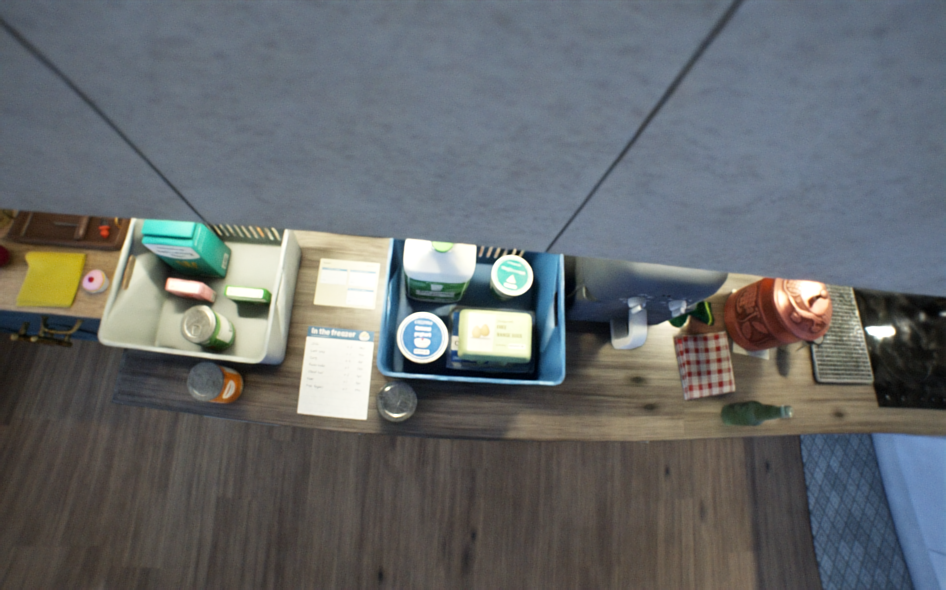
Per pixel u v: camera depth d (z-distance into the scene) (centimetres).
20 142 30.7
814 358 103.7
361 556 154.4
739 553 170.5
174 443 157.7
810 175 30.3
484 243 48.2
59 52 21.9
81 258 96.5
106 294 95.9
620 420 93.7
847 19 17.8
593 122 27.5
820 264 47.6
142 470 152.5
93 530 143.2
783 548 173.3
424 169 34.4
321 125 29.1
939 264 45.2
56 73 23.5
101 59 22.4
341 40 21.8
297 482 160.3
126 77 23.8
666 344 100.9
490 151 31.6
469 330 84.7
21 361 158.3
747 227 39.9
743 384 100.1
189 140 30.6
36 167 34.3
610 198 37.0
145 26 20.3
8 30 20.7
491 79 24.5
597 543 166.2
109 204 41.4
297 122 28.8
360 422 87.0
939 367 109.5
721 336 100.0
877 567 175.1
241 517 152.8
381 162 33.6
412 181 36.2
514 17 20.1
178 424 160.3
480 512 165.6
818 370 103.3
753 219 38.2
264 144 31.3
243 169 34.8
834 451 191.1
